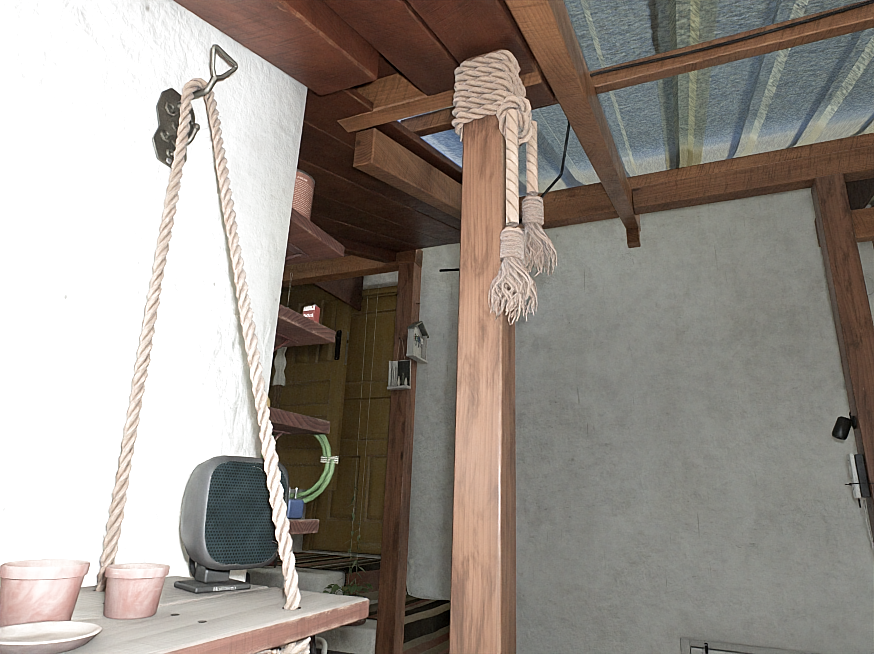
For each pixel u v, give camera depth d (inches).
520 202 103.56
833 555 102.16
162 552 24.93
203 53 29.81
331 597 21.25
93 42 24.04
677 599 109.76
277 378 113.23
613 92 63.42
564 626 116.25
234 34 31.12
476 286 34.41
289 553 19.43
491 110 37.13
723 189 87.92
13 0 21.18
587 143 59.84
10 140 20.66
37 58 21.81
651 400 121.98
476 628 28.79
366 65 36.29
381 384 155.47
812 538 104.07
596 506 120.34
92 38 24.01
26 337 20.58
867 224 81.49
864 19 47.98
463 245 35.61
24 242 20.81
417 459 139.85
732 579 107.18
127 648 13.33
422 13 34.11
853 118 77.41
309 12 30.82
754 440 112.21
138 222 25.31
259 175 33.08
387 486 101.50
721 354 119.05
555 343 134.15
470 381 32.79
